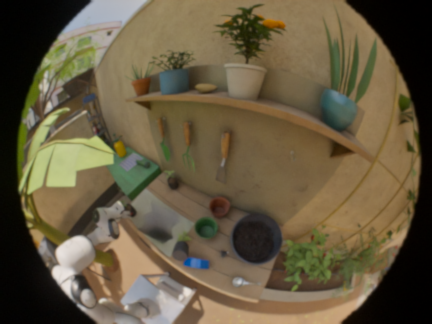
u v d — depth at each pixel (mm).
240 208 735
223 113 417
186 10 191
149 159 1121
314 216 504
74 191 672
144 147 1026
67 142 175
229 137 434
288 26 143
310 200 428
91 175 961
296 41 169
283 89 270
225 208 726
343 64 71
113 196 1384
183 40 306
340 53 101
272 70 251
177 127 577
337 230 447
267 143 401
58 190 396
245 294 315
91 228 874
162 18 228
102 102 1194
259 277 391
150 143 908
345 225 388
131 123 913
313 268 424
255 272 419
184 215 701
